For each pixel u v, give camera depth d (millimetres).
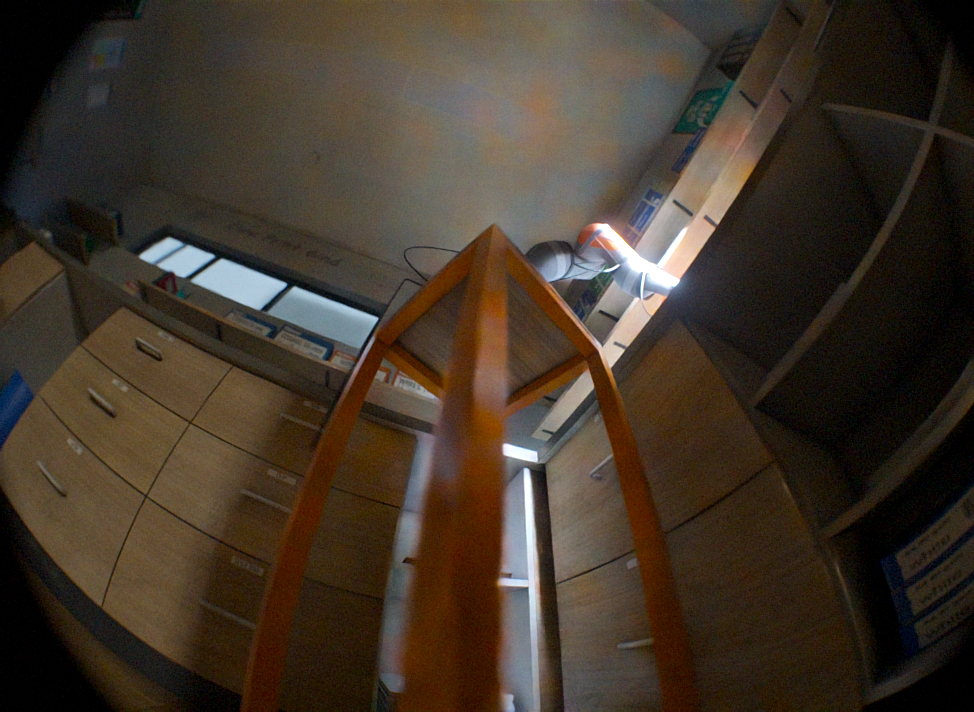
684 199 1238
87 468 237
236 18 1014
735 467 386
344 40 1474
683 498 454
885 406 440
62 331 399
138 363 485
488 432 195
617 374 732
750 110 929
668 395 583
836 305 305
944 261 214
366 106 1863
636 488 418
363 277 2325
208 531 388
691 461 471
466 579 116
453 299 628
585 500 700
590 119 2014
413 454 829
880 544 307
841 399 426
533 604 631
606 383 597
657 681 293
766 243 519
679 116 1841
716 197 973
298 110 1779
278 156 1991
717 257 546
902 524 285
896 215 203
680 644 230
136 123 1098
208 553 357
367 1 1281
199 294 1368
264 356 1273
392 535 616
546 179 2326
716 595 310
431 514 151
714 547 356
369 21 1405
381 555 568
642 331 694
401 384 1496
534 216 2515
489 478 170
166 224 1536
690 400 524
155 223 1462
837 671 96
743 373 539
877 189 352
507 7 1439
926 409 317
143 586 206
